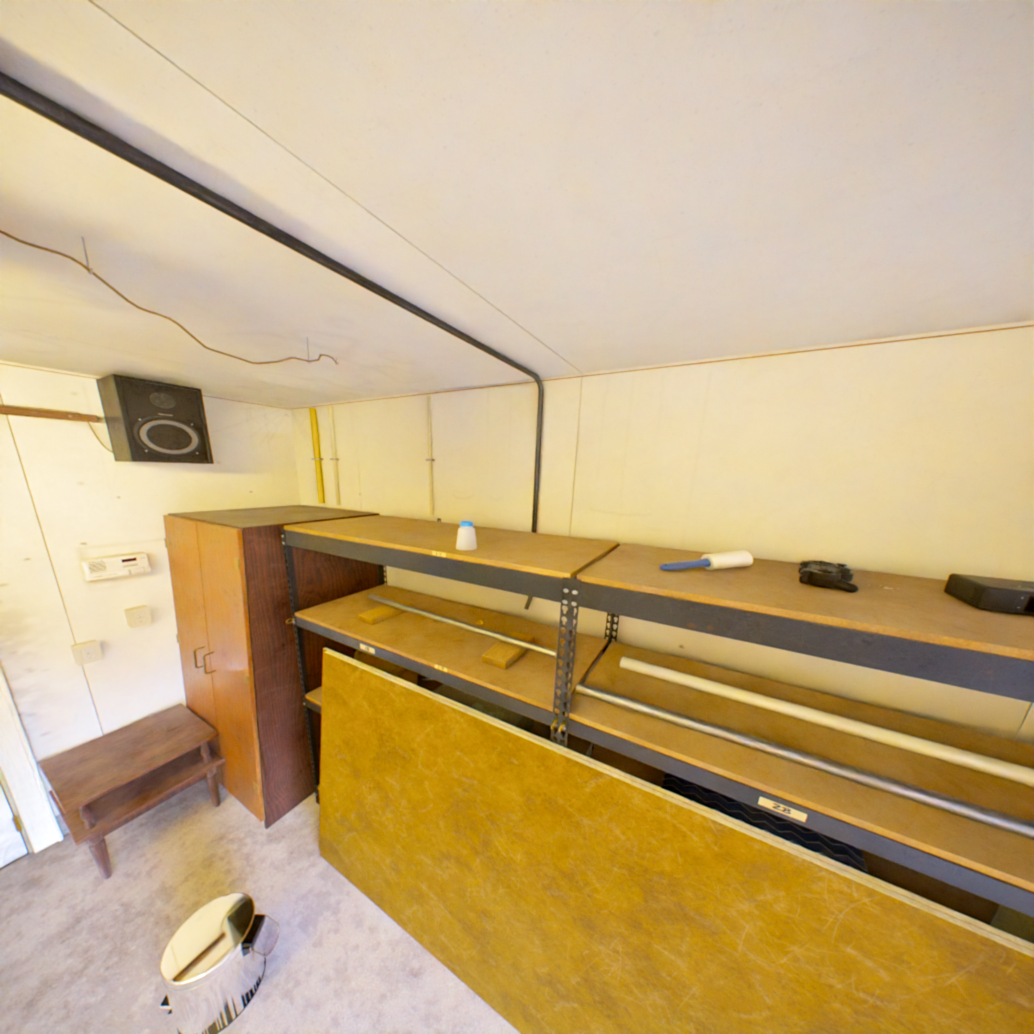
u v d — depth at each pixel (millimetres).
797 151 373
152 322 867
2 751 1354
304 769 1702
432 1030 1028
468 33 279
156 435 1417
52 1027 1016
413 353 1050
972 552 851
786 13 263
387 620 1417
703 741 811
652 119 343
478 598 1642
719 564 844
